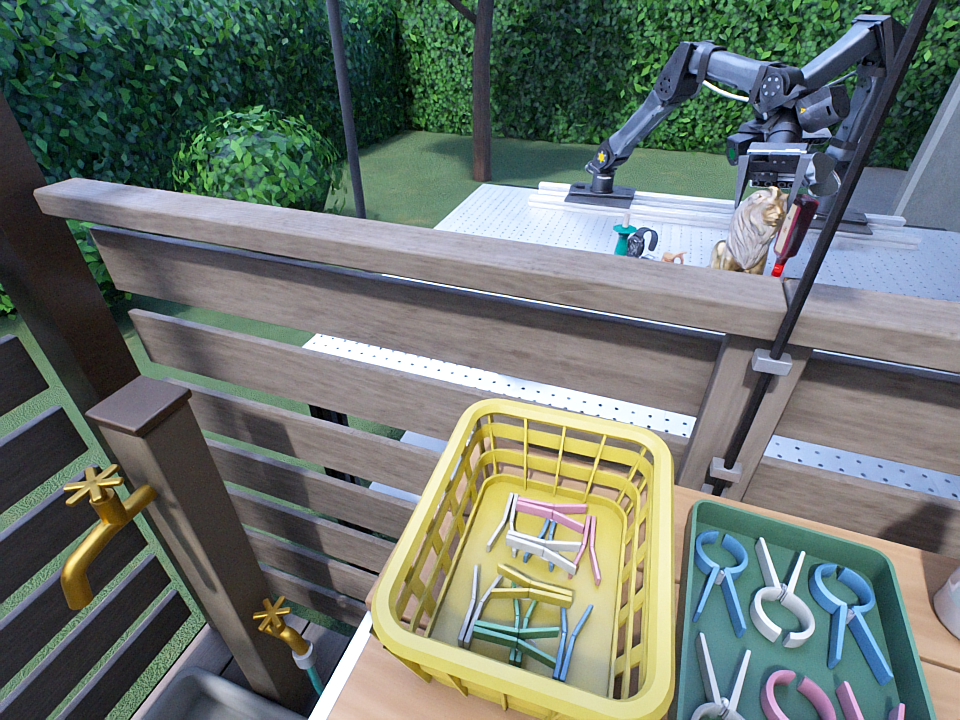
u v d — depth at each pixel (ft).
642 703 0.884
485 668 0.930
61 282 2.319
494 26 15.907
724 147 15.661
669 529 1.166
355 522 2.942
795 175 3.199
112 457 2.943
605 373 1.766
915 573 1.395
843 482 1.677
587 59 15.619
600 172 4.774
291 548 3.475
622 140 4.482
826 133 3.735
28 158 2.106
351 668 1.250
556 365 1.821
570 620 1.278
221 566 2.512
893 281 3.740
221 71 10.921
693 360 1.621
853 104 3.969
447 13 16.273
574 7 14.967
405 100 18.339
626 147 4.522
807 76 3.730
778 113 3.405
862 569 1.376
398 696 1.156
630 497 1.495
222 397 2.719
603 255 1.558
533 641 1.204
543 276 1.477
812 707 1.125
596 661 1.201
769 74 3.296
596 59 15.554
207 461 2.278
